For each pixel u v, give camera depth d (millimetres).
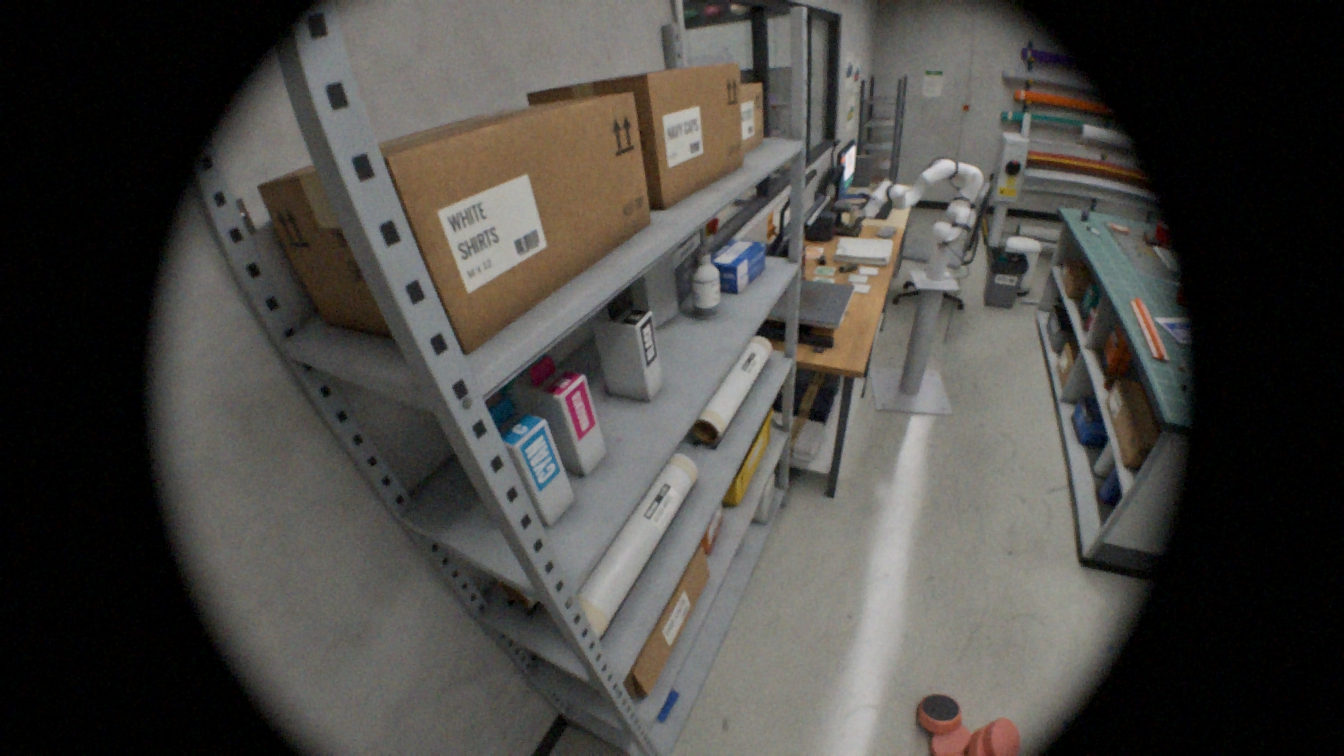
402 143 469
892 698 1506
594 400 1013
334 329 576
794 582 1930
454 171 410
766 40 2008
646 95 699
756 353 1593
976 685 1481
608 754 1478
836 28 3182
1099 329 2102
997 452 2341
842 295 1994
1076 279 2578
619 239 680
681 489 1164
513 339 485
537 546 564
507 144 459
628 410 971
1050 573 1760
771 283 1385
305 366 608
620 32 1095
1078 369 2268
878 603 1801
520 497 519
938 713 1367
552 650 946
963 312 3511
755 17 1955
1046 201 4877
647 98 701
